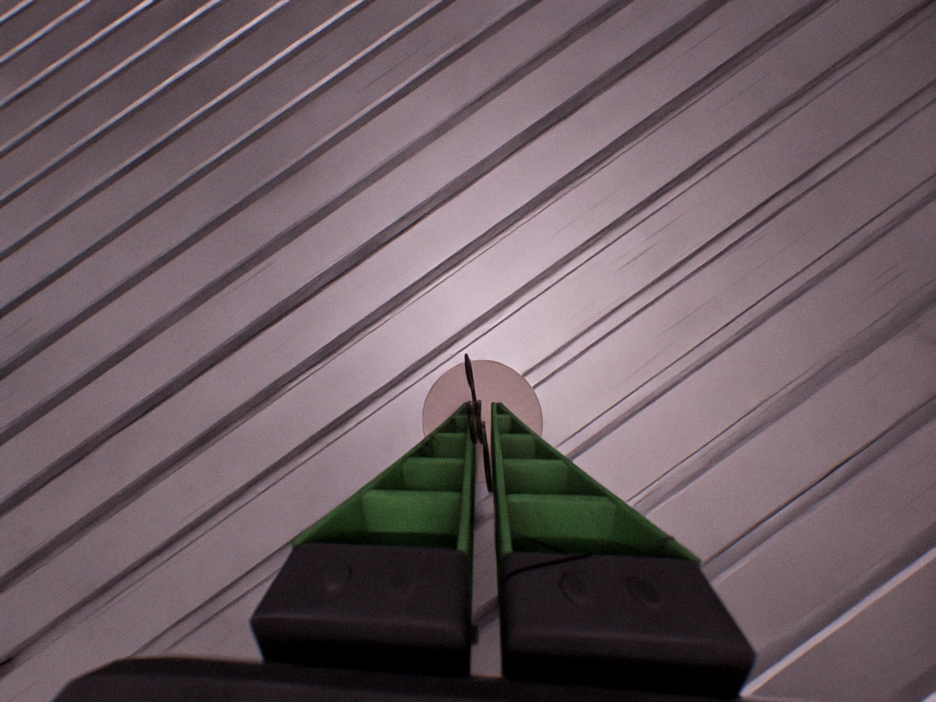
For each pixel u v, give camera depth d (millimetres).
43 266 217
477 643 65
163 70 234
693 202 178
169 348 197
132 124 229
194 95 227
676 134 186
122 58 240
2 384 205
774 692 140
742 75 187
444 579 51
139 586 175
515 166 193
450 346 191
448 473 83
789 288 177
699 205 178
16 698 172
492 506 175
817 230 169
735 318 167
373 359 183
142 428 190
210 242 206
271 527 173
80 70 242
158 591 174
